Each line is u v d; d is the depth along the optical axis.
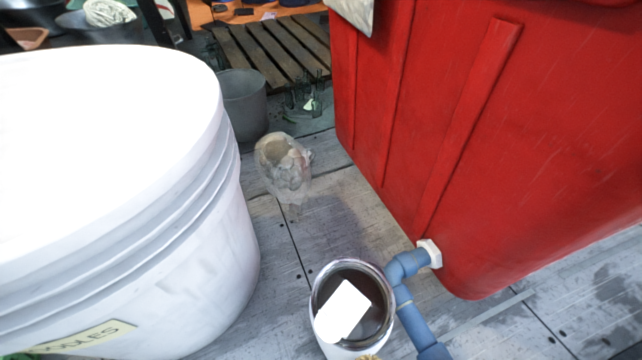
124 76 0.280
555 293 0.441
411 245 0.500
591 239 0.271
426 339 0.295
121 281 0.201
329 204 0.569
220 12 1.487
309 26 1.234
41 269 0.164
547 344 0.395
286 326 0.413
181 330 0.318
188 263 0.257
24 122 0.225
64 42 0.586
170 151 0.192
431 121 0.287
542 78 0.175
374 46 0.342
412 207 0.389
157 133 0.213
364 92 0.410
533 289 0.445
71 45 0.576
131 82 0.271
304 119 0.784
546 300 0.433
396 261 0.357
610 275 0.461
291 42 1.109
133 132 0.214
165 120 0.225
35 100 0.249
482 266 0.293
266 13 1.449
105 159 0.193
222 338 0.404
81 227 0.153
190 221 0.220
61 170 0.187
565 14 0.156
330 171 0.635
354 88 0.432
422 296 0.438
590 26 0.148
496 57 0.195
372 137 0.436
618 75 0.145
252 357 0.387
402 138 0.352
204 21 1.389
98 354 0.289
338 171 0.636
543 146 0.188
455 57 0.231
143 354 0.325
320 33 1.171
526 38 0.176
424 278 0.458
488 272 0.293
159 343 0.313
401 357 0.383
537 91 0.180
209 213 0.242
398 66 0.304
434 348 0.285
